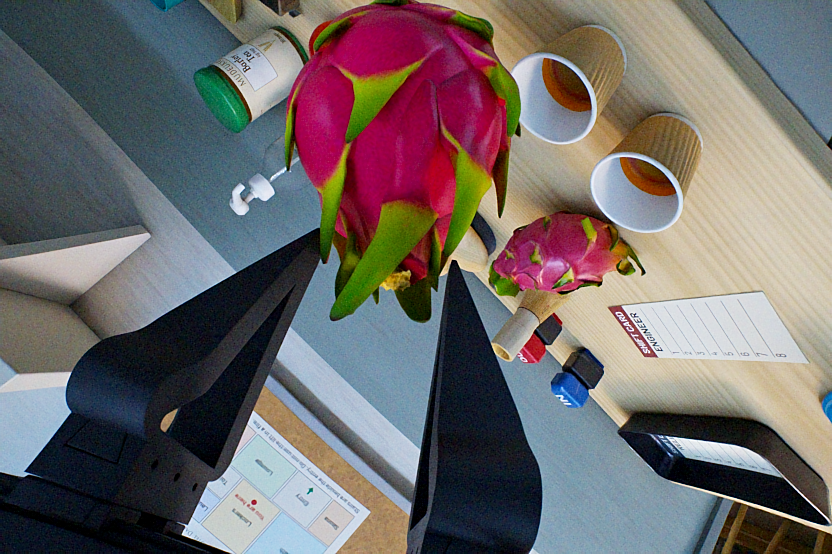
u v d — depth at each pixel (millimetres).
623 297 425
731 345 357
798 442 383
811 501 376
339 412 537
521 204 438
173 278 511
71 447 76
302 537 475
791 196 239
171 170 535
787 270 273
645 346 453
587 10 248
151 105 544
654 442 580
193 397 88
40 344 326
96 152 511
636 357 482
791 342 309
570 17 258
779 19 272
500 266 375
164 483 85
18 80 500
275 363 527
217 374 95
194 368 85
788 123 223
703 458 517
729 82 221
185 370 82
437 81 126
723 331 353
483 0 292
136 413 73
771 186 243
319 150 129
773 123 221
